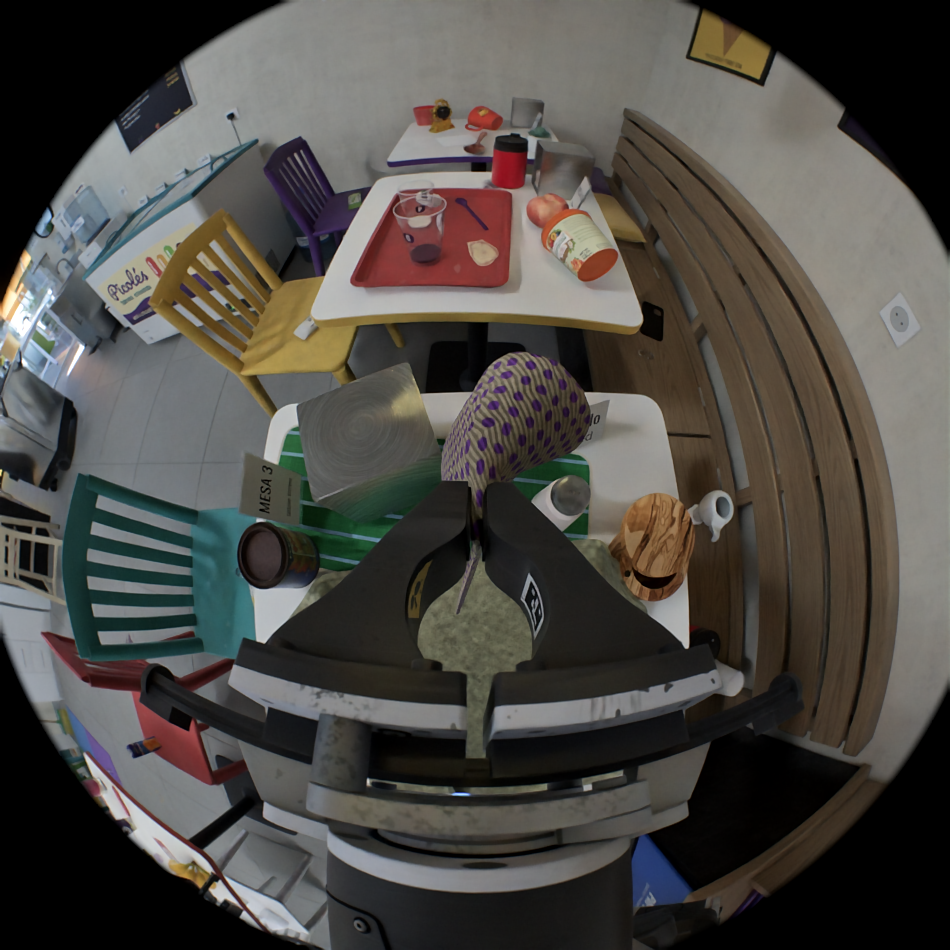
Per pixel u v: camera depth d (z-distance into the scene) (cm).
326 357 85.1
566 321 53.6
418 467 30.5
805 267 42.0
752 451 65.9
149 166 53.5
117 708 69.7
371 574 7.4
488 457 10.7
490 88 79.5
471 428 11.3
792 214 38.5
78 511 31.6
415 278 54.3
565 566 7.9
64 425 103.6
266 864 52.4
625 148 96.6
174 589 101.0
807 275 42.3
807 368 44.8
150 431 122.6
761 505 62.2
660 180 81.5
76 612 24.7
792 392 56.6
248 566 31.7
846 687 24.7
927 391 16.6
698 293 80.6
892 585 22.0
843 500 36.9
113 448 118.7
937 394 14.1
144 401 128.2
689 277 83.3
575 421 13.4
